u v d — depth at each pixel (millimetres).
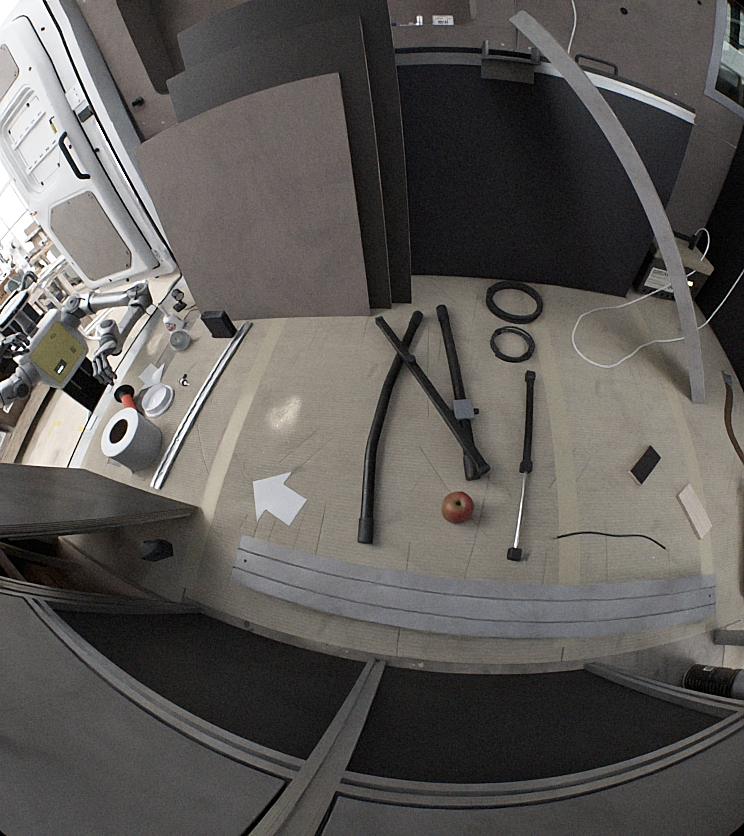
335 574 515
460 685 359
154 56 440
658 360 680
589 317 793
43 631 152
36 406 1834
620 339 736
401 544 564
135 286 1034
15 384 782
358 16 275
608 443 593
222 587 554
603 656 376
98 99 457
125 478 724
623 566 455
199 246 771
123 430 727
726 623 298
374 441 659
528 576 492
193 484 688
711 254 630
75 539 639
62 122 511
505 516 560
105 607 306
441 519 578
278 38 318
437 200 727
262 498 648
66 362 1008
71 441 1685
